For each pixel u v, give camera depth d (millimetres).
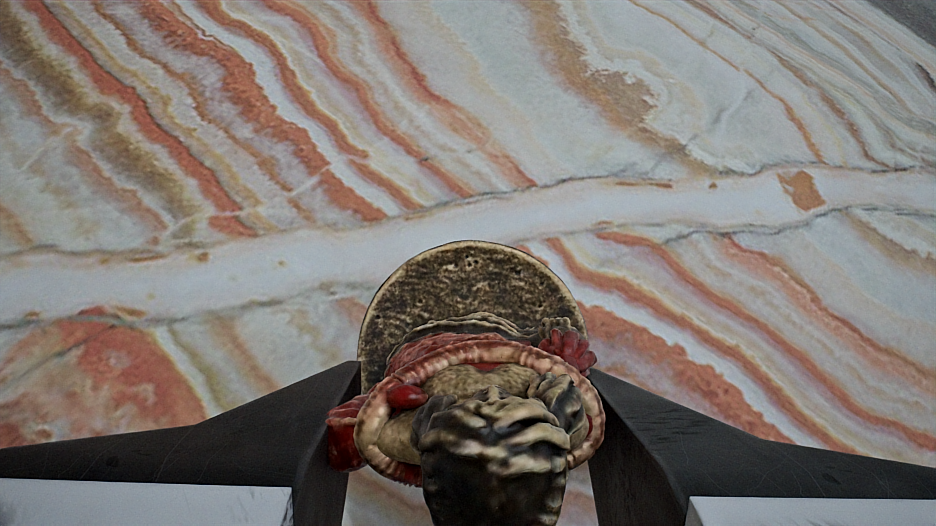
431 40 324
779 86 346
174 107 281
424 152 288
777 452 92
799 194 309
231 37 306
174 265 244
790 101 342
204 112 282
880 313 282
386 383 96
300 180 271
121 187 257
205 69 294
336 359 235
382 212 269
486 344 102
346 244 259
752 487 82
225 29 308
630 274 272
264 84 294
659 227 287
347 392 118
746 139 322
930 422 258
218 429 94
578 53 335
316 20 319
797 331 271
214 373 226
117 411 215
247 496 73
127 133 270
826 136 332
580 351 114
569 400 83
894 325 279
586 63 333
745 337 265
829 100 347
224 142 275
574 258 272
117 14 303
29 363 219
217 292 241
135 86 283
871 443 250
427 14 333
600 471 117
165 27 303
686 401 247
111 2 306
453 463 69
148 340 229
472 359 100
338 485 110
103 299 233
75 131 267
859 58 369
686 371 254
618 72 333
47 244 241
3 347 220
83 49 289
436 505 71
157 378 223
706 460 88
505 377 95
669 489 82
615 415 109
